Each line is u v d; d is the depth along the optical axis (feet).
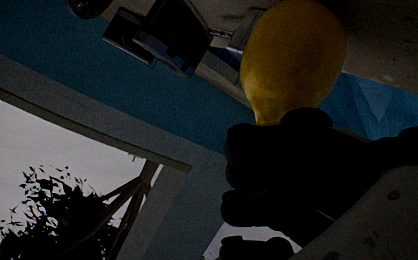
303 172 0.302
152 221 3.826
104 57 2.478
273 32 0.384
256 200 0.402
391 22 0.347
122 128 2.861
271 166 0.299
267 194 0.414
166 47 0.833
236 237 0.416
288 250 0.396
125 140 2.929
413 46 0.358
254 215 0.392
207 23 0.961
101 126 2.707
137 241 3.932
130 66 2.675
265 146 0.293
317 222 0.356
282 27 0.375
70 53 2.255
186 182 3.658
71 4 0.789
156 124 3.093
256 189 0.367
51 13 1.991
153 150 3.187
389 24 0.356
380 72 0.540
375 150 0.227
